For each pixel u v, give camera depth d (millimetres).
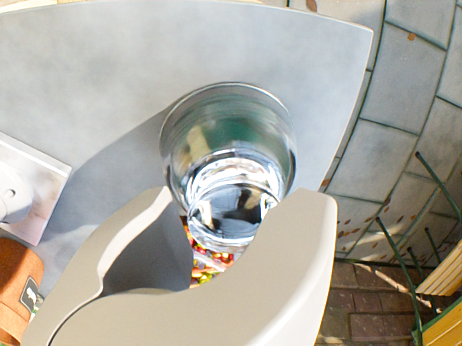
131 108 209
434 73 393
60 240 371
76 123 238
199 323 63
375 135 694
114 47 182
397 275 886
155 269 134
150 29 164
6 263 383
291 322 52
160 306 75
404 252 857
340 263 1106
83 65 200
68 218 332
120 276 116
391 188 755
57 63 207
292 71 140
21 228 359
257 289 61
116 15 166
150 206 129
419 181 643
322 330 894
